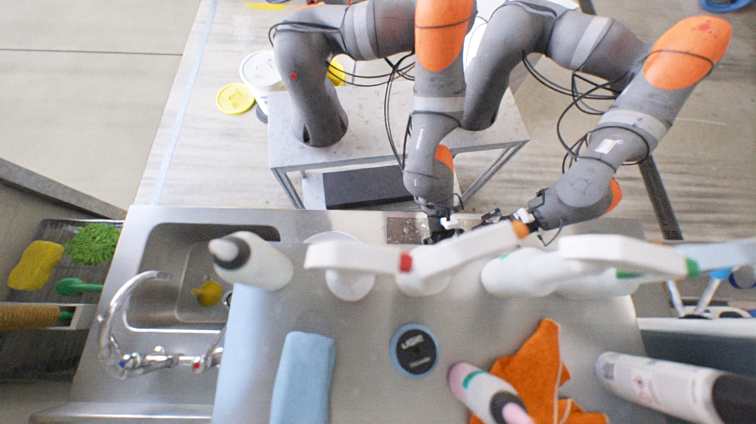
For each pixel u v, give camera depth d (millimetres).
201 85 2350
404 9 677
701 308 467
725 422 289
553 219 712
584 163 656
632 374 390
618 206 2098
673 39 602
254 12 2673
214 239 1227
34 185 1100
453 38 587
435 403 426
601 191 628
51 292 1234
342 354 444
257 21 2632
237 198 2012
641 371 381
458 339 458
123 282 940
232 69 2421
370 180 1822
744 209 2128
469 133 1175
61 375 975
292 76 790
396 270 235
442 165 750
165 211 1031
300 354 405
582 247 272
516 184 2131
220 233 1138
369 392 428
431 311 472
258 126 2229
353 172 1838
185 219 1023
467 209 2046
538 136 2292
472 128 1165
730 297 1193
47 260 1058
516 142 1178
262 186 2051
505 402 303
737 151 2315
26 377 972
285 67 775
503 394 307
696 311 473
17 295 1066
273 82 1793
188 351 876
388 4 667
